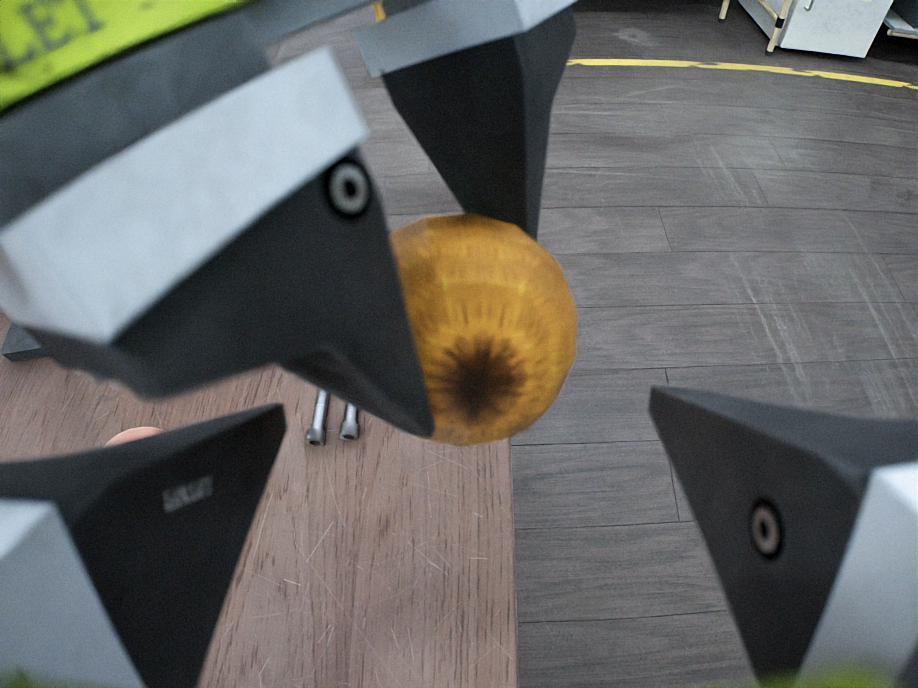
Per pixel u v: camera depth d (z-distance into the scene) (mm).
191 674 61
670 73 1836
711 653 858
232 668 281
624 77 1829
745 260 1331
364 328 70
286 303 54
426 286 96
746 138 1607
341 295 63
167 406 381
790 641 51
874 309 1219
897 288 1249
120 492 52
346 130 55
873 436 51
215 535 72
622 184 1512
